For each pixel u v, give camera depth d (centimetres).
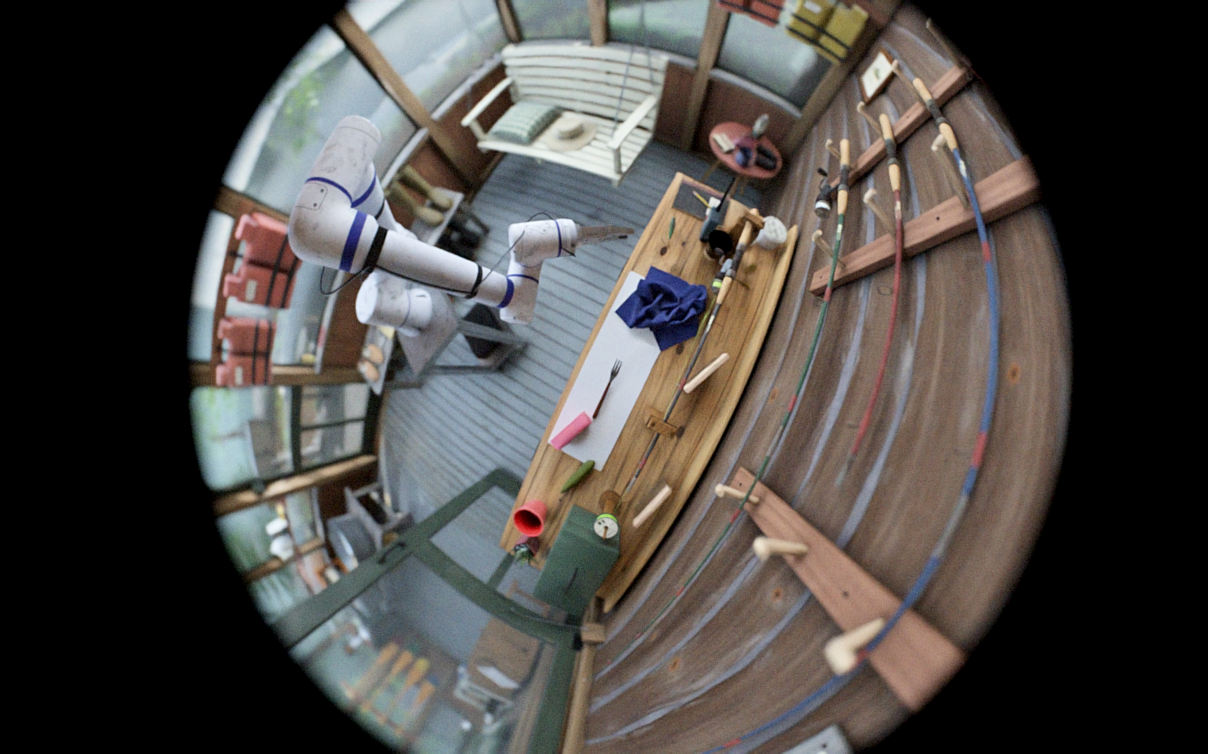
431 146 102.2
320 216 15.7
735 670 19.2
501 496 156.3
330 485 99.3
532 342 159.9
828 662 9.7
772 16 34.4
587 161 120.2
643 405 78.5
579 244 63.1
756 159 104.4
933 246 18.0
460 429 158.1
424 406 159.0
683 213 80.7
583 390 78.4
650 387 78.7
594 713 28.2
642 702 24.2
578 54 79.4
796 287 66.9
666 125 149.1
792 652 14.7
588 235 62.9
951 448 11.3
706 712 14.4
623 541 76.8
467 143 128.0
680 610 41.1
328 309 80.8
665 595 50.6
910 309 23.3
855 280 39.1
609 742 16.1
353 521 102.1
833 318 43.6
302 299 97.7
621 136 95.2
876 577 12.8
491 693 70.1
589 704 33.3
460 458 157.3
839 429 31.7
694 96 109.0
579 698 35.2
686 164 164.2
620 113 113.2
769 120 104.0
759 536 36.8
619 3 181.1
